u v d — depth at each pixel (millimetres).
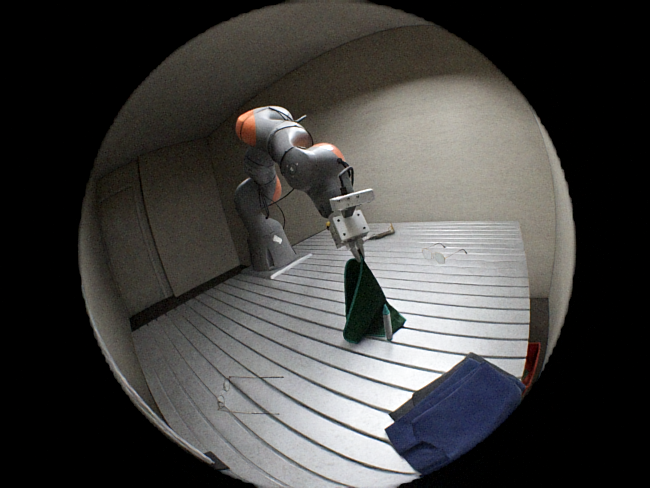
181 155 3529
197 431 328
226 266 4332
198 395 451
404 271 879
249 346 640
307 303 821
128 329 2305
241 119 754
